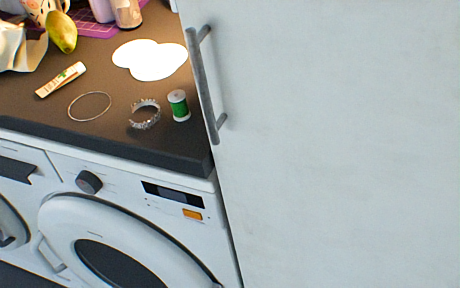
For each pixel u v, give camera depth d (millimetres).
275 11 478
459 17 404
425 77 459
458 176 529
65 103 839
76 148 852
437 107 477
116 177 857
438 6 405
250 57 535
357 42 463
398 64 461
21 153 959
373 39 454
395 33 440
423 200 580
